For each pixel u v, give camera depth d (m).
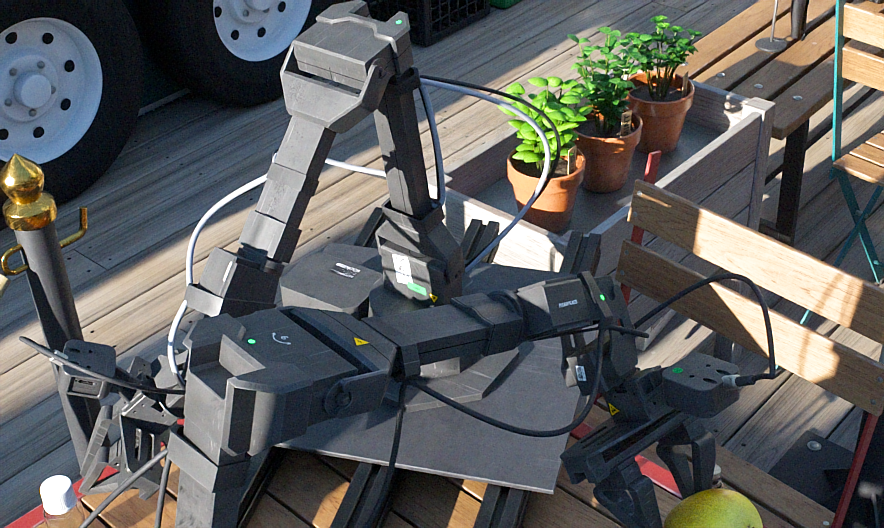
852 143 3.367
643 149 2.292
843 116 3.267
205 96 3.572
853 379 1.531
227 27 3.529
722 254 1.631
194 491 0.784
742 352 2.647
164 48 3.392
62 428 2.522
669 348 2.449
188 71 3.406
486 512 1.234
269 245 1.121
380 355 0.801
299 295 1.454
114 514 1.307
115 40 3.155
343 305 1.429
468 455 1.294
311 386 0.743
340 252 1.615
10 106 3.058
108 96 3.217
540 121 2.007
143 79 3.278
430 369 1.377
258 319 0.808
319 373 0.758
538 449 1.297
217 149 3.465
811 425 2.453
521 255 1.997
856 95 3.329
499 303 0.923
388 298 1.390
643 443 0.989
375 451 1.304
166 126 3.587
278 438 0.743
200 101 3.711
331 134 1.132
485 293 1.529
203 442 0.765
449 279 1.333
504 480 1.262
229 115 3.630
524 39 3.994
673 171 2.088
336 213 3.165
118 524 1.295
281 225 1.119
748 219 2.377
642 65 2.205
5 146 3.105
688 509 0.976
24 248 1.492
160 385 1.140
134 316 2.831
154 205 3.232
